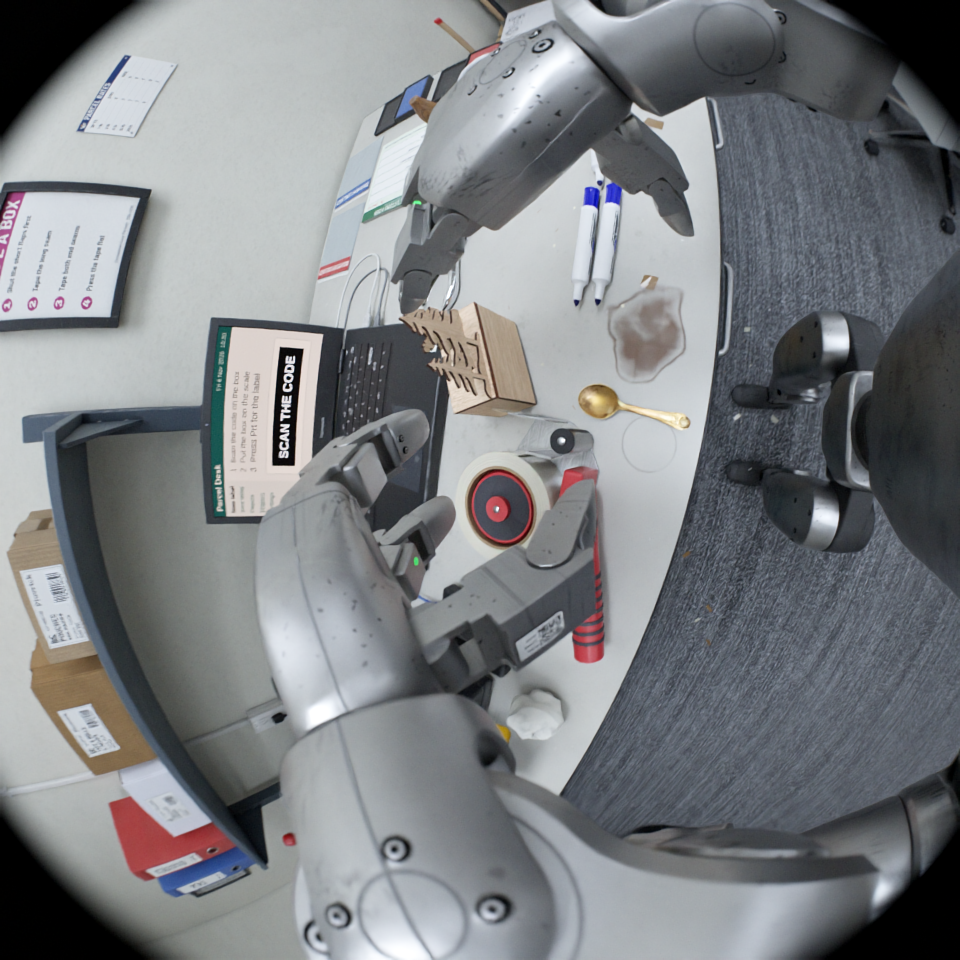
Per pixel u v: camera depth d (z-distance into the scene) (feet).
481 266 1.230
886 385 0.460
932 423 0.267
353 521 0.316
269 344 1.461
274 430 1.590
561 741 1.213
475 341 0.940
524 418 1.196
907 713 1.372
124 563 1.364
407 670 0.214
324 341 1.610
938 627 1.326
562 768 1.218
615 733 3.892
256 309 1.784
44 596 0.587
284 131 1.349
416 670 0.220
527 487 1.017
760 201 2.249
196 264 1.356
